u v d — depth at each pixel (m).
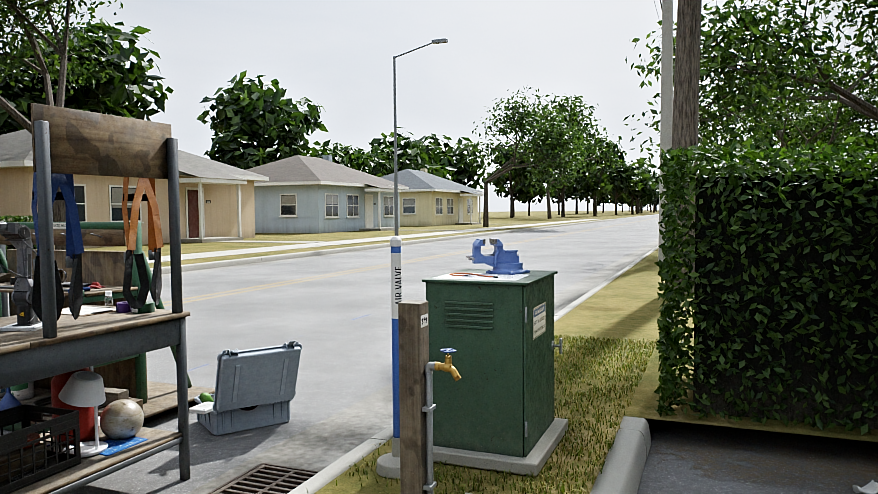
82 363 2.874
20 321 2.919
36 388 4.910
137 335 3.147
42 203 2.674
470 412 3.228
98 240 4.541
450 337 3.247
